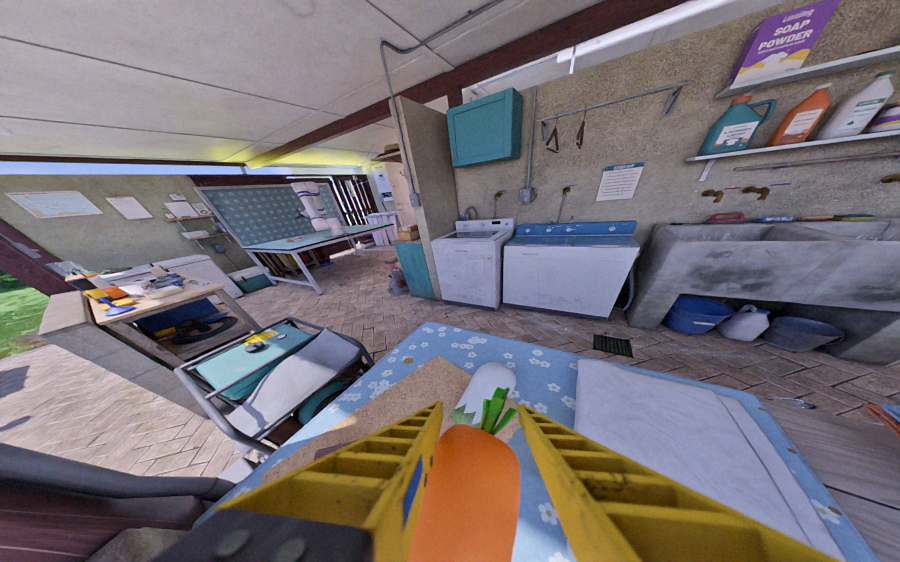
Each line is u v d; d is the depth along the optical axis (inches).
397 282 103.50
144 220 107.23
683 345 54.86
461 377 18.54
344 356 40.36
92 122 66.40
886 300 37.29
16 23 34.17
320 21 40.80
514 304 78.70
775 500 9.64
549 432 3.20
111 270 96.99
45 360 85.63
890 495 9.88
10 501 8.11
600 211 66.07
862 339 43.24
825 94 37.27
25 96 51.12
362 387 18.88
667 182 55.68
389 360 21.66
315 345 41.63
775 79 37.38
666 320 61.35
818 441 11.99
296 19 39.74
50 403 62.36
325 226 113.55
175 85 53.99
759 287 43.80
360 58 52.60
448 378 18.60
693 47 42.72
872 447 11.49
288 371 36.50
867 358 44.35
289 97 66.29
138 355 40.20
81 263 95.77
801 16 34.33
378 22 42.27
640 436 12.42
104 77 48.22
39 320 130.14
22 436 52.71
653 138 52.26
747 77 39.45
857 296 38.52
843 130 37.95
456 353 21.46
